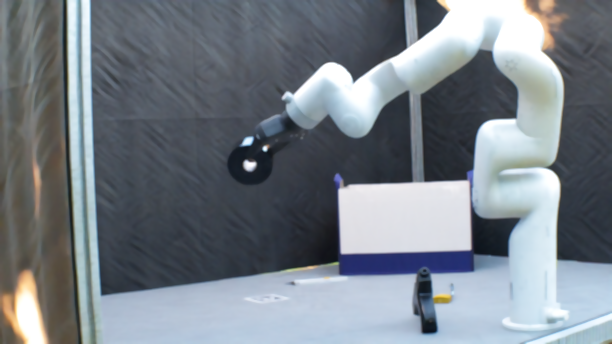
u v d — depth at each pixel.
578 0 2.454
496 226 2.743
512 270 1.657
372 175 2.891
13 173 1.144
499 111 2.718
